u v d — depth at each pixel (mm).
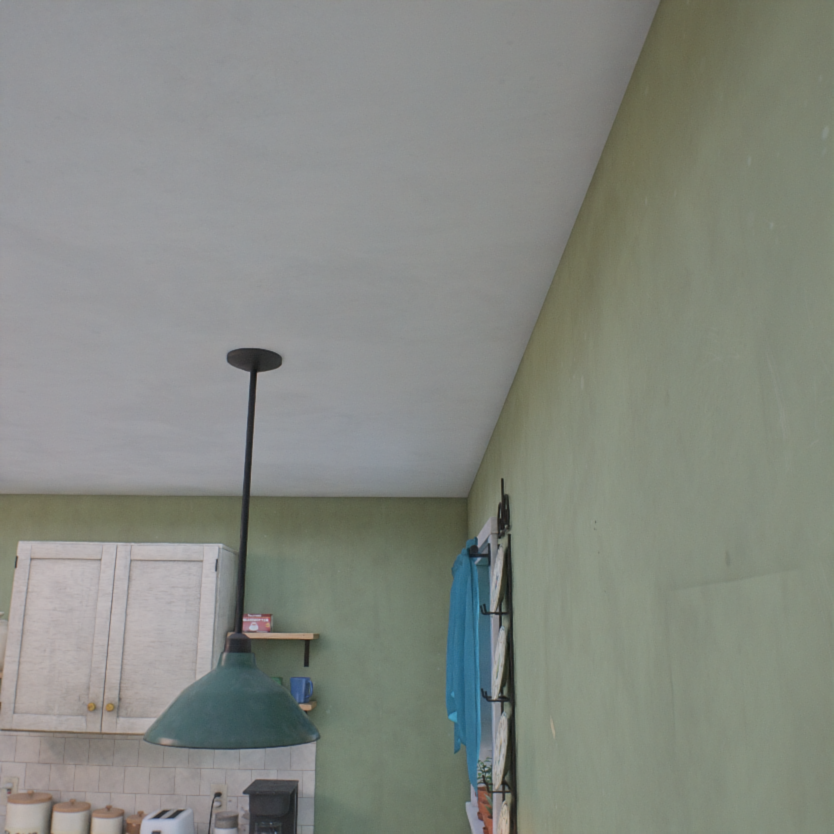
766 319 529
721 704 600
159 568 3145
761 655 532
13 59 830
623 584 894
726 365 600
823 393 453
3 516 3526
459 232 1209
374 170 1046
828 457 447
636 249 847
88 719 2978
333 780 3226
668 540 736
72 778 3216
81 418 2271
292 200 1120
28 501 3545
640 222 831
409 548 3489
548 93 891
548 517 1402
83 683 3022
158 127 953
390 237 1225
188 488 3371
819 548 456
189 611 3099
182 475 3092
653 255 786
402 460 2800
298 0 757
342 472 3013
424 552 3484
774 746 508
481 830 2486
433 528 3513
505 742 1812
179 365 1815
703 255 647
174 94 893
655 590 774
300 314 1523
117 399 2083
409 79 870
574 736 1153
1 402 2114
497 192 1097
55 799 3193
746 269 562
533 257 1288
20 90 880
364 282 1384
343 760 3247
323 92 892
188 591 3121
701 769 638
